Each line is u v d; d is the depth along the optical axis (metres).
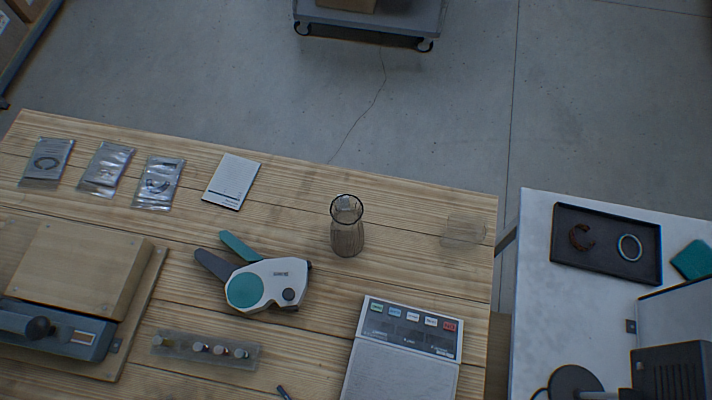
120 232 1.040
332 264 1.015
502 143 2.090
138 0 2.440
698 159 2.068
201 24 2.373
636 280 1.038
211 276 1.000
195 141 1.145
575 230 1.096
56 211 1.060
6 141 1.138
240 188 1.083
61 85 2.196
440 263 1.019
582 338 0.993
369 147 2.072
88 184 1.091
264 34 2.350
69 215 1.056
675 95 2.219
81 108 2.141
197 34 2.344
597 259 1.066
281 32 2.357
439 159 2.050
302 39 2.339
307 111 2.151
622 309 1.021
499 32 2.377
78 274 0.925
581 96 2.209
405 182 1.104
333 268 1.011
